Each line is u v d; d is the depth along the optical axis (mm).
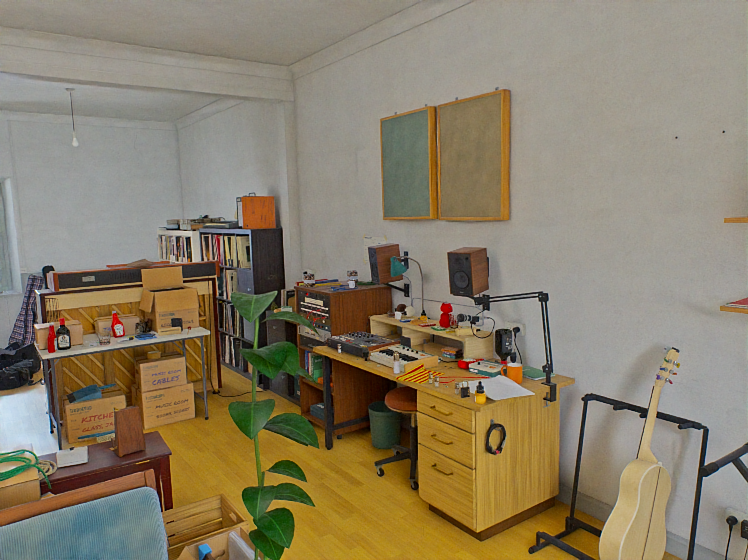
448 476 2964
